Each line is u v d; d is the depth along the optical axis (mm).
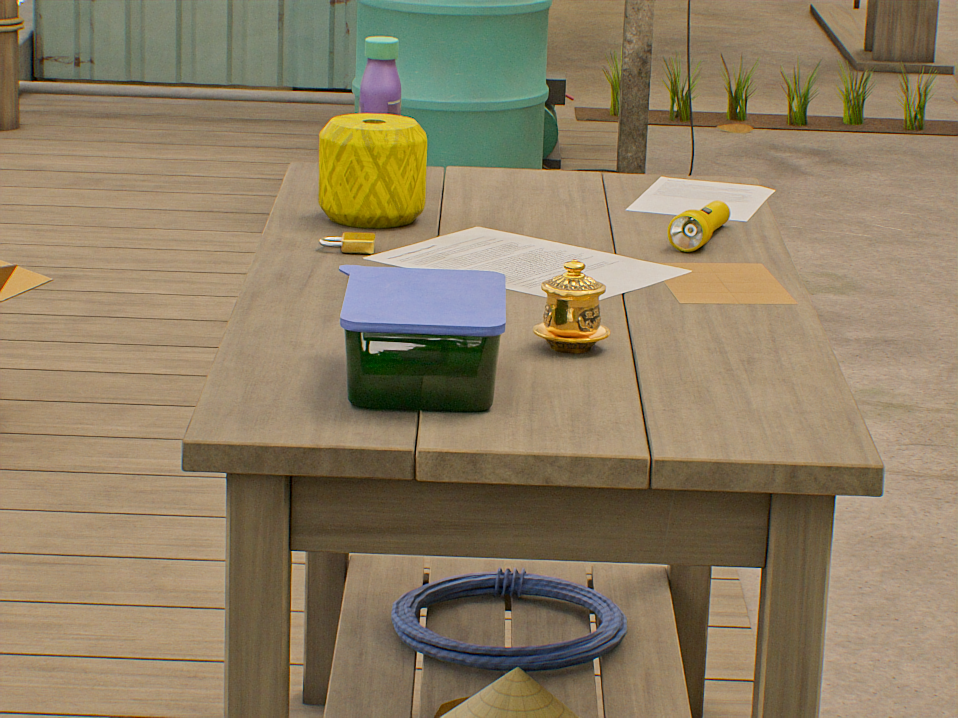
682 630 3501
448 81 6295
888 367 5255
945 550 4226
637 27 6690
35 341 5215
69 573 3978
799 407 2435
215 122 7456
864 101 7770
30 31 7914
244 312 2693
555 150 7104
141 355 5137
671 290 2840
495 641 3251
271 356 2539
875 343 5427
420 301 2422
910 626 3900
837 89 8366
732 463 2276
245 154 7039
